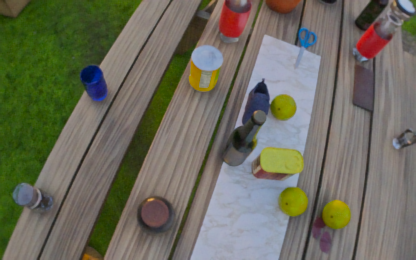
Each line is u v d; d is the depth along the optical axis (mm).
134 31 1177
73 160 941
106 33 1695
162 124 714
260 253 627
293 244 647
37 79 1516
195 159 692
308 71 841
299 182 707
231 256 616
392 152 782
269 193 683
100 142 979
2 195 1254
